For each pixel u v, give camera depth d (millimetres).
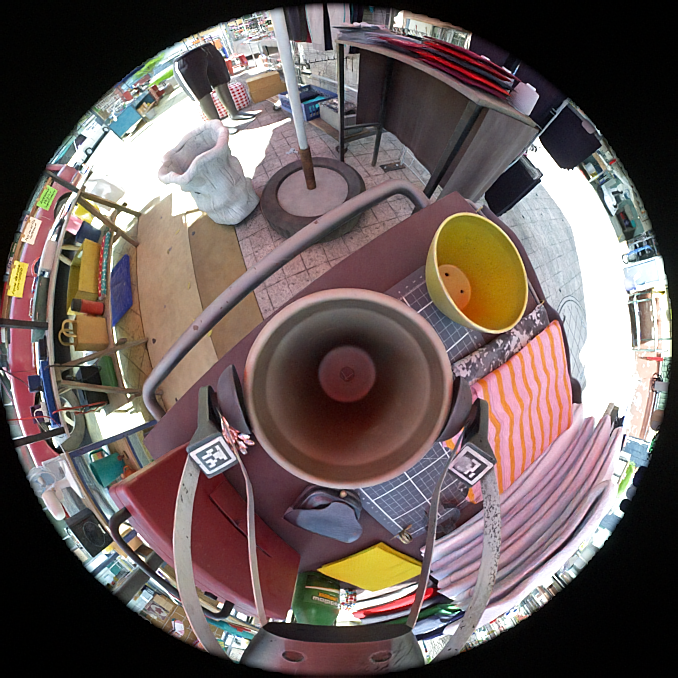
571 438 164
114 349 698
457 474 83
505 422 174
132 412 1000
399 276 209
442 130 428
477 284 192
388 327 133
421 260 209
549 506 108
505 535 128
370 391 197
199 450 74
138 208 1031
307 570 205
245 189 789
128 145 1113
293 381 157
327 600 144
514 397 182
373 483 106
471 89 110
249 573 114
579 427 164
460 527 195
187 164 602
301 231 243
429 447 105
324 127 820
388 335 142
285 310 109
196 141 526
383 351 172
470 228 153
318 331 147
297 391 161
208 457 78
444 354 106
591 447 106
